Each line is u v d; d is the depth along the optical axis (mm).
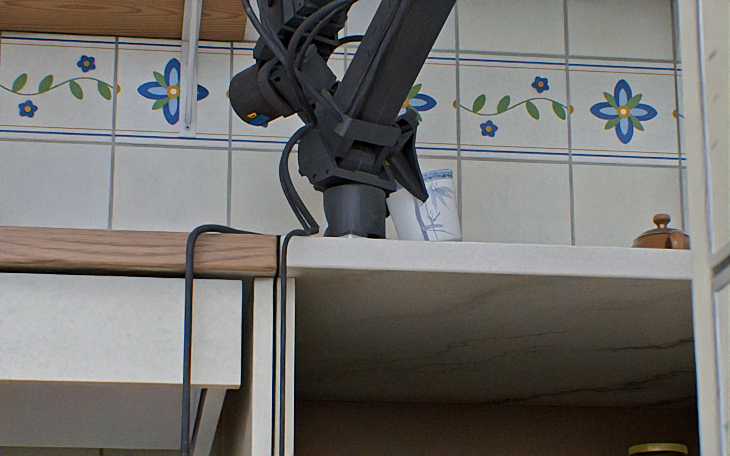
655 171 2416
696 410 2323
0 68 2337
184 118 2340
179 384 1654
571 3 2466
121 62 2360
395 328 1903
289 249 1674
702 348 534
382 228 1756
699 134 543
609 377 2139
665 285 1738
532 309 1827
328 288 1747
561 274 1703
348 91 1770
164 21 2317
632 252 1717
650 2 2481
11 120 2320
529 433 2286
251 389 1679
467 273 1695
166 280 1676
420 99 2400
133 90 2352
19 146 2312
